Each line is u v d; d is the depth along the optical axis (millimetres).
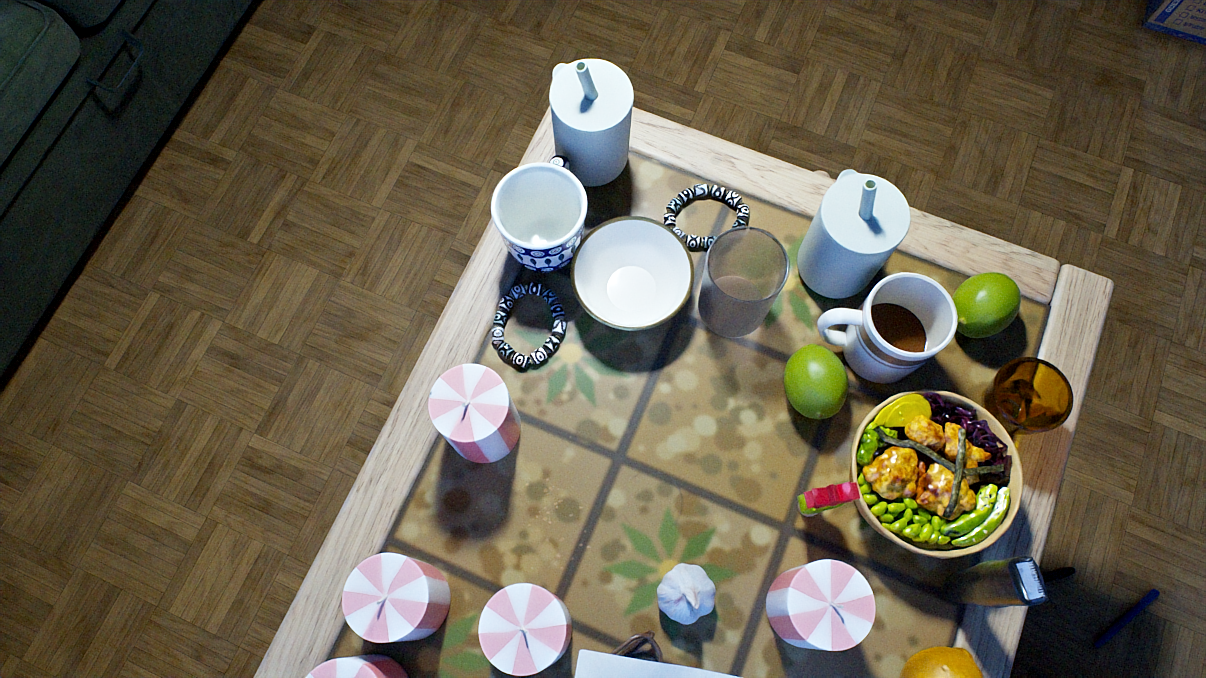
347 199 1648
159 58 1526
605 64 811
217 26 1636
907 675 711
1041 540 785
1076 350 840
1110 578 1405
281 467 1488
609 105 798
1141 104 1680
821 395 772
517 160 1667
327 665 669
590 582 782
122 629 1409
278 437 1504
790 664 757
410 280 1593
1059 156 1648
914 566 781
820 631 670
